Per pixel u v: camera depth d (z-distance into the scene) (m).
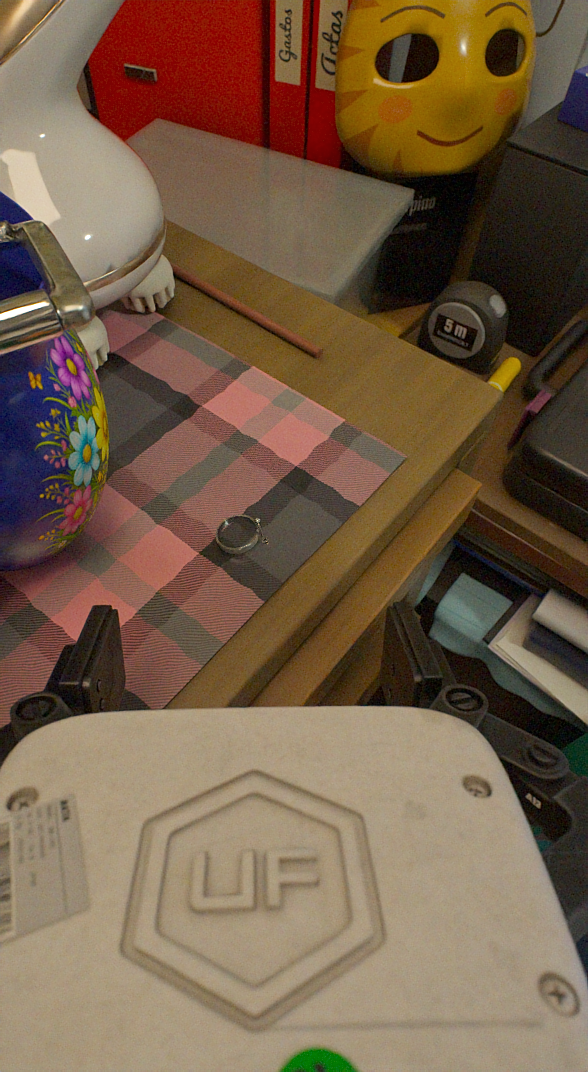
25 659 0.245
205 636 0.252
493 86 0.504
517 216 0.511
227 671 0.246
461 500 0.335
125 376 0.335
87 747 0.120
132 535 0.278
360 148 0.534
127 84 0.601
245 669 0.246
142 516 0.284
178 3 0.532
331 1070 0.074
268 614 0.260
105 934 0.088
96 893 0.094
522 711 0.614
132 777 0.114
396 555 0.314
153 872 0.097
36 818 0.106
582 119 0.487
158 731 0.124
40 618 0.254
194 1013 0.079
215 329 0.360
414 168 0.539
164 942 0.087
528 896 0.097
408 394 0.336
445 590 0.591
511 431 0.532
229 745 0.121
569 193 0.475
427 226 0.609
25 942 0.088
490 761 0.122
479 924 0.092
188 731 0.124
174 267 0.383
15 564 0.240
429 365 0.349
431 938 0.089
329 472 0.302
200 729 0.125
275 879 0.096
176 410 0.322
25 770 0.116
